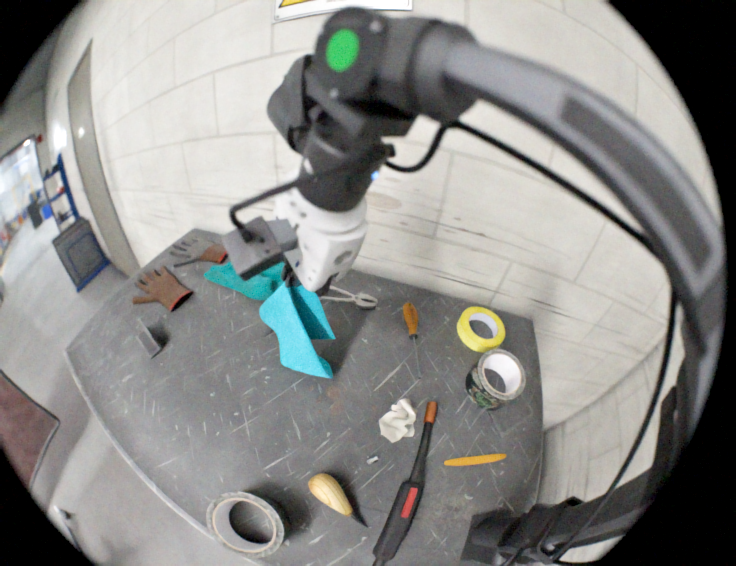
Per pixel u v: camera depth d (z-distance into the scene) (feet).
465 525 0.649
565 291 1.465
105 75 1.471
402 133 0.443
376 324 1.727
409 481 0.865
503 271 1.642
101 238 5.594
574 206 1.093
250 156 1.839
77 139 2.846
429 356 1.520
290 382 1.361
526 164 0.289
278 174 1.867
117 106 1.854
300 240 0.707
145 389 1.155
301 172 0.538
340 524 0.730
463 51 0.170
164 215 2.903
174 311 1.707
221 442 1.017
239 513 0.714
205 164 2.056
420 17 0.165
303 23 0.980
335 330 1.677
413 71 0.219
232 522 0.661
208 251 2.258
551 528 0.229
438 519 0.712
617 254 1.042
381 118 0.373
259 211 2.194
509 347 1.539
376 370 1.446
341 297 1.922
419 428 1.147
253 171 1.929
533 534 0.280
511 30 0.598
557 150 0.957
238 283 1.935
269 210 2.143
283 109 0.492
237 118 1.630
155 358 1.353
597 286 1.275
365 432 1.140
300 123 0.462
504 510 0.657
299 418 1.190
